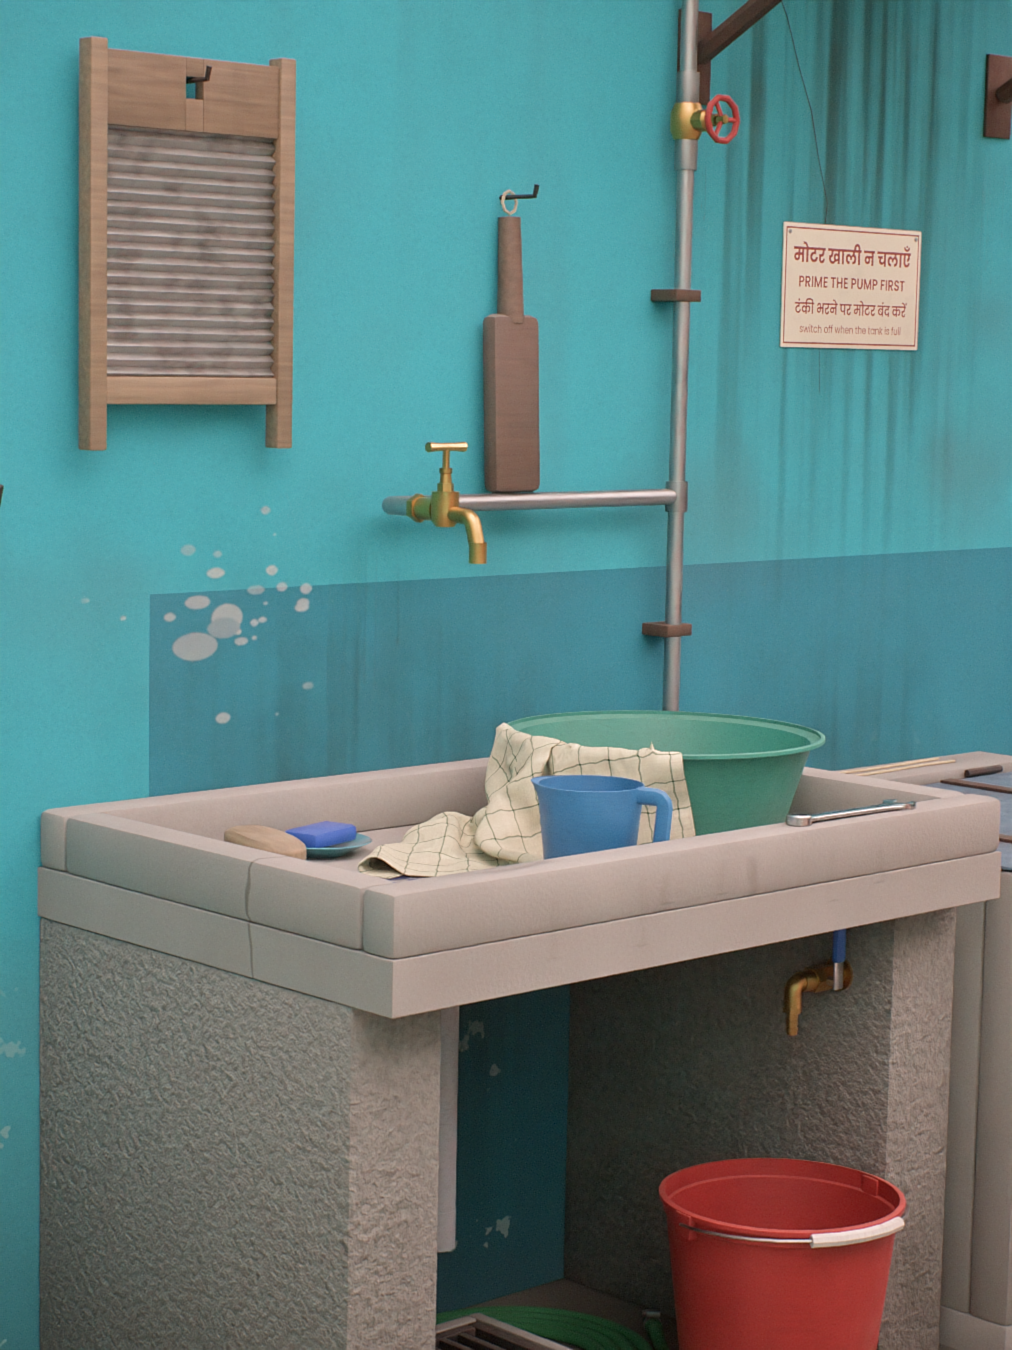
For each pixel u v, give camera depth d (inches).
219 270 120.92
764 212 146.70
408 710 132.73
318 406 127.03
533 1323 135.48
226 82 119.77
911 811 122.72
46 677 118.20
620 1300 140.96
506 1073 139.80
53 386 116.97
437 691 133.91
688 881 112.57
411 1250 107.16
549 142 135.40
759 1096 132.99
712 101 137.44
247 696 125.85
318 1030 105.30
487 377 132.80
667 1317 138.61
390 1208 106.17
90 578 119.26
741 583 148.38
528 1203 141.84
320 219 126.01
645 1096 138.70
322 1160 105.65
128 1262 115.76
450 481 125.36
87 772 120.17
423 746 133.64
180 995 111.76
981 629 163.51
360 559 129.70
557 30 135.02
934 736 161.41
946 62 155.97
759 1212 129.83
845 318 151.96
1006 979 129.97
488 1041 138.69
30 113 114.85
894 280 154.54
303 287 125.73
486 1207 139.77
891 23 152.33
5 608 116.43
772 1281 119.92
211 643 124.12
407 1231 106.91
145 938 113.30
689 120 139.12
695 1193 128.34
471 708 135.58
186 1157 112.20
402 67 128.46
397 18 127.96
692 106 139.17
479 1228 139.57
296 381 125.99
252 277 122.25
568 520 138.92
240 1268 109.99
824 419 151.77
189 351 120.29
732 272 145.45
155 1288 114.43
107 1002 115.63
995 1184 131.24
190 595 123.04
